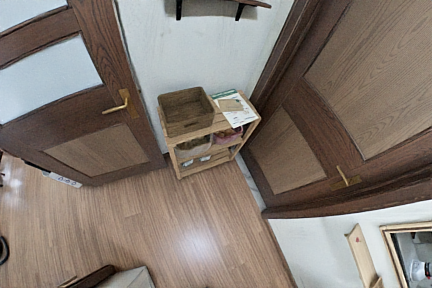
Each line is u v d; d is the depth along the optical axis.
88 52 0.330
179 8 0.411
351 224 0.479
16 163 1.090
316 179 0.761
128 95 0.558
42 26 0.187
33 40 0.196
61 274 0.738
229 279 1.039
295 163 0.911
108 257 0.965
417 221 0.202
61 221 0.994
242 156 1.634
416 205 0.211
